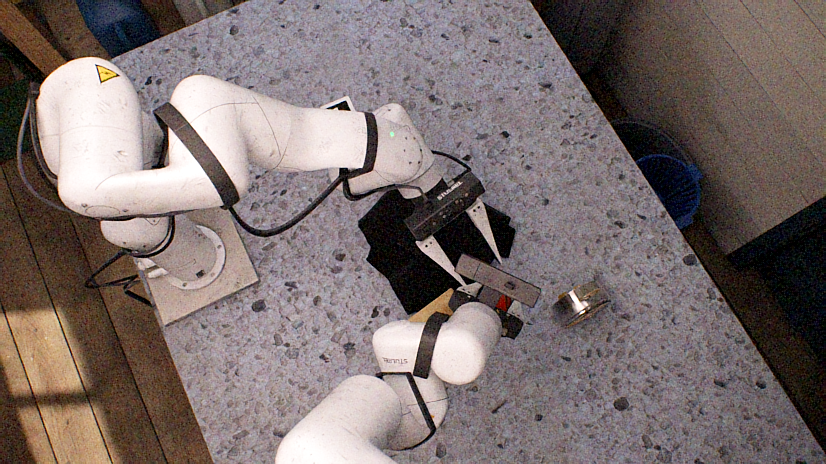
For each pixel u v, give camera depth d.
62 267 2.129
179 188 0.692
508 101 1.369
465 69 1.391
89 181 0.673
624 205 1.301
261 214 1.306
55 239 2.157
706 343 1.222
